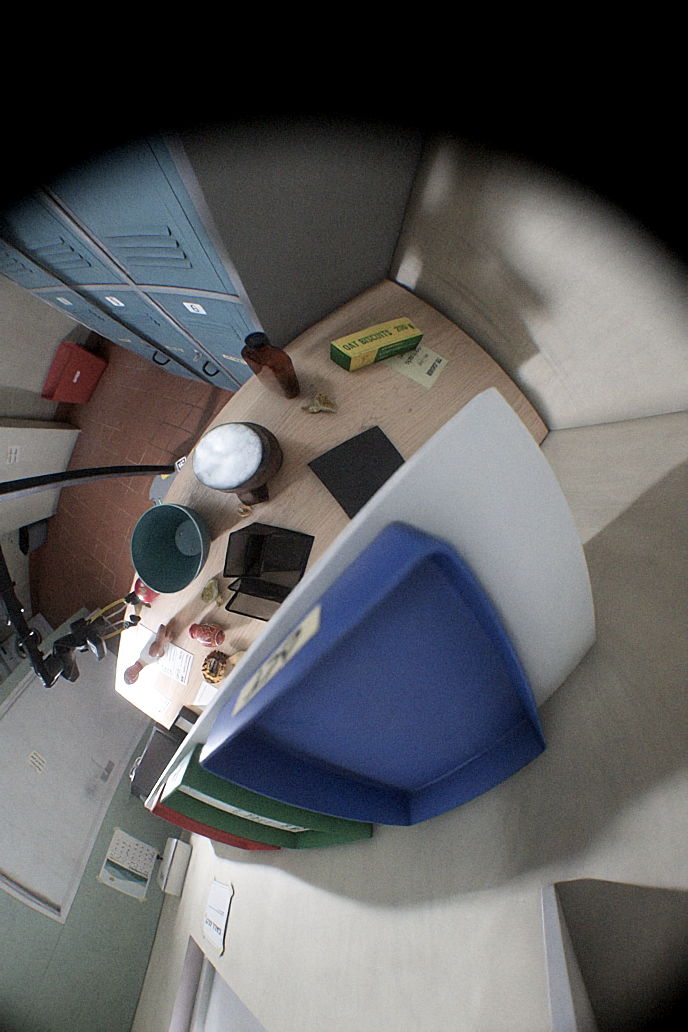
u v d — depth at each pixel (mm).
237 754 158
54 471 683
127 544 1215
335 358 236
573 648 122
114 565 1292
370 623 125
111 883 352
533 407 193
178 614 601
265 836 296
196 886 412
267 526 467
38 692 739
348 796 190
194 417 812
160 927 283
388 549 80
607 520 101
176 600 580
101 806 670
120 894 334
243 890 297
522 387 164
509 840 99
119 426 742
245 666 150
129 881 432
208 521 474
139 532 387
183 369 462
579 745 93
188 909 321
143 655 690
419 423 323
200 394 724
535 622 116
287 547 499
